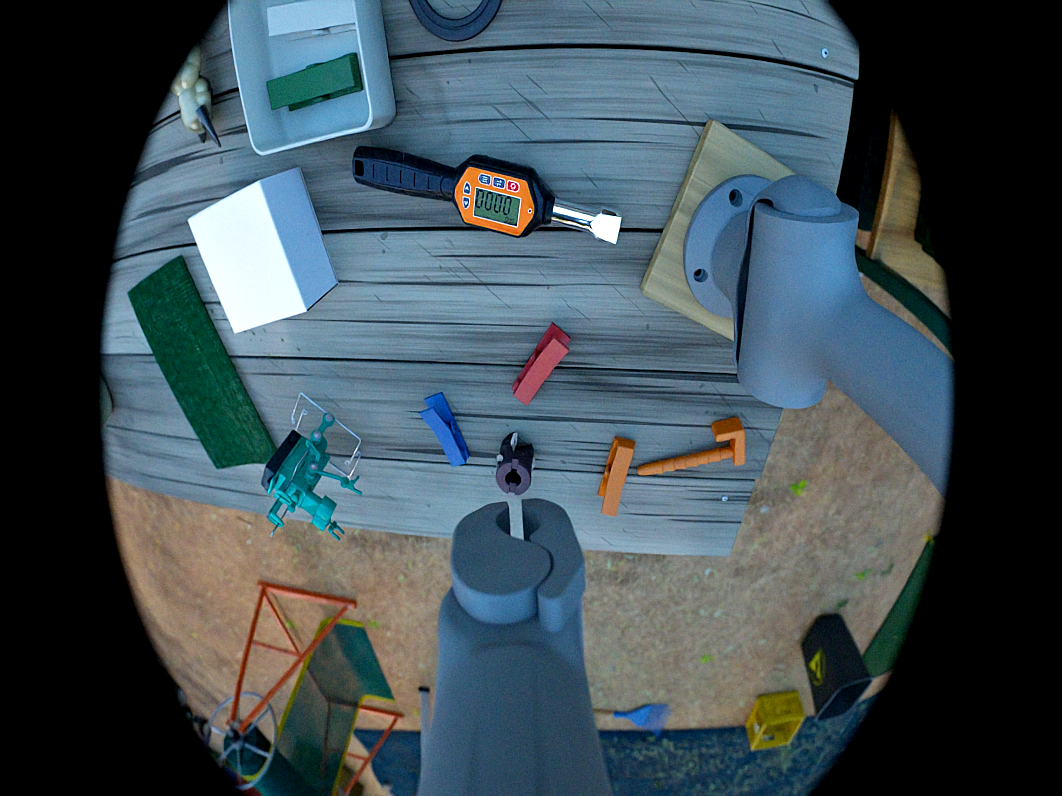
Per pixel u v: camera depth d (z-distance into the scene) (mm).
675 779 3149
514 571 164
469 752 99
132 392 523
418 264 394
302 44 306
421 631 2319
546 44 301
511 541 188
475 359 437
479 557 177
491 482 518
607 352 417
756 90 295
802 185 219
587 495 511
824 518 1623
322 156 353
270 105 317
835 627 1852
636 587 1929
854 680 1603
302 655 1984
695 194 323
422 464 516
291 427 511
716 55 289
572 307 398
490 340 424
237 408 495
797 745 2775
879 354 168
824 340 202
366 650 2522
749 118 305
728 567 1809
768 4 264
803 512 1616
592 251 371
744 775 3087
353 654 2573
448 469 515
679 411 440
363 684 2781
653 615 2024
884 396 164
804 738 2709
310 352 454
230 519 2060
